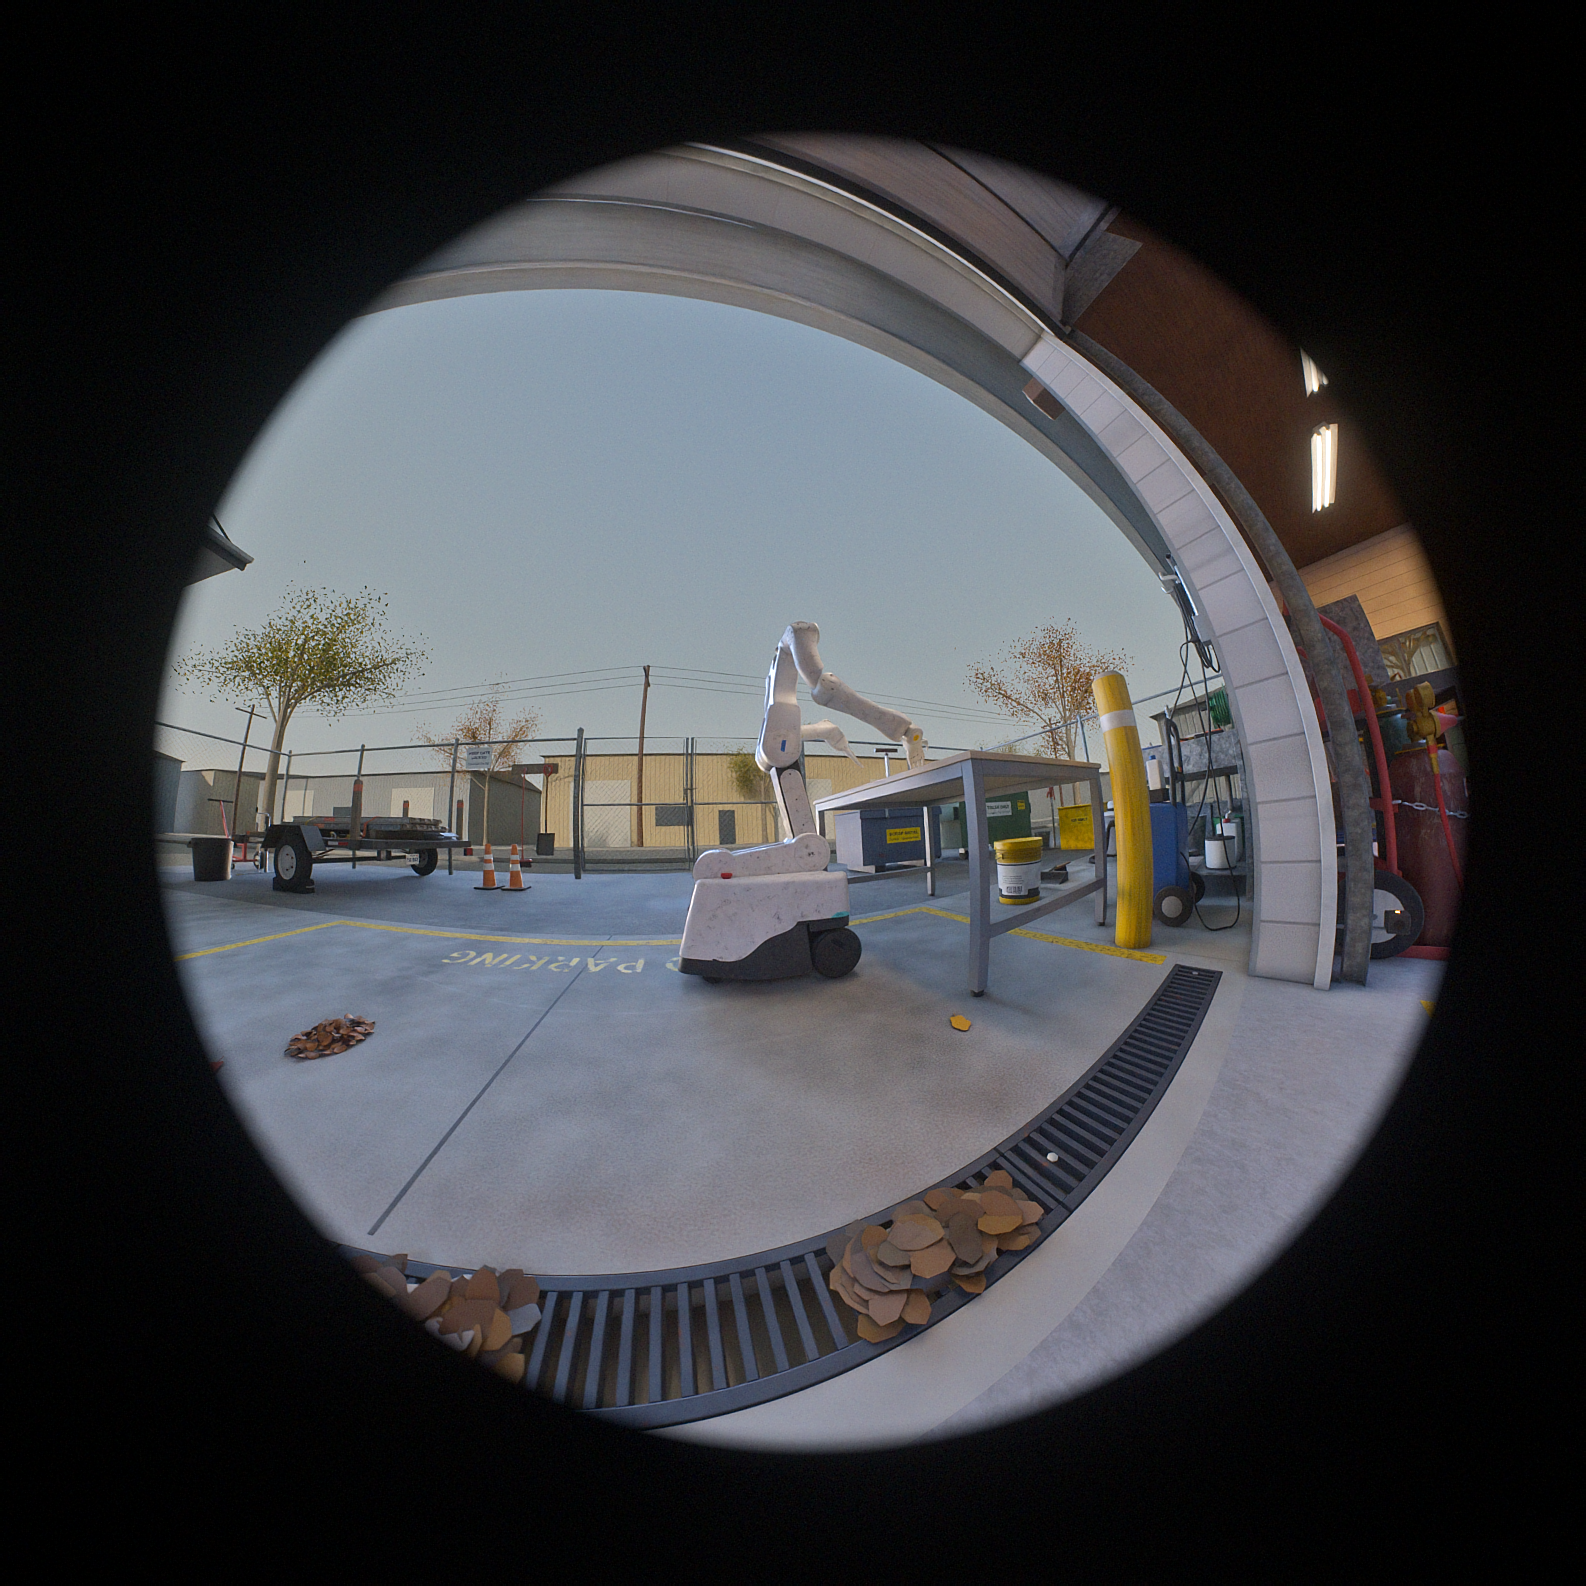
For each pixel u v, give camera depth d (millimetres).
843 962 1065
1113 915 1127
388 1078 235
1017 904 1678
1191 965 547
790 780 1291
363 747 2426
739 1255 171
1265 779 402
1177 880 850
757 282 653
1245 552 335
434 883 2207
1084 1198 166
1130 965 688
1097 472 1630
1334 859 232
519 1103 332
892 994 901
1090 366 459
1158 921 903
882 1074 533
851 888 2919
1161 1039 371
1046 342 545
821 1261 193
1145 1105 252
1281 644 318
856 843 3899
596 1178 241
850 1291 127
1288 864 338
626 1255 146
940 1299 107
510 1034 522
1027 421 1333
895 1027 713
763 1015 818
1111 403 484
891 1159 316
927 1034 658
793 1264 168
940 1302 104
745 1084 517
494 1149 223
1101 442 590
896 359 1096
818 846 1254
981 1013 701
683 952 995
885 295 724
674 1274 136
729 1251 175
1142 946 758
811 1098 477
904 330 926
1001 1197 199
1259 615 357
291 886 840
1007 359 977
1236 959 463
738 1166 311
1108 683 894
